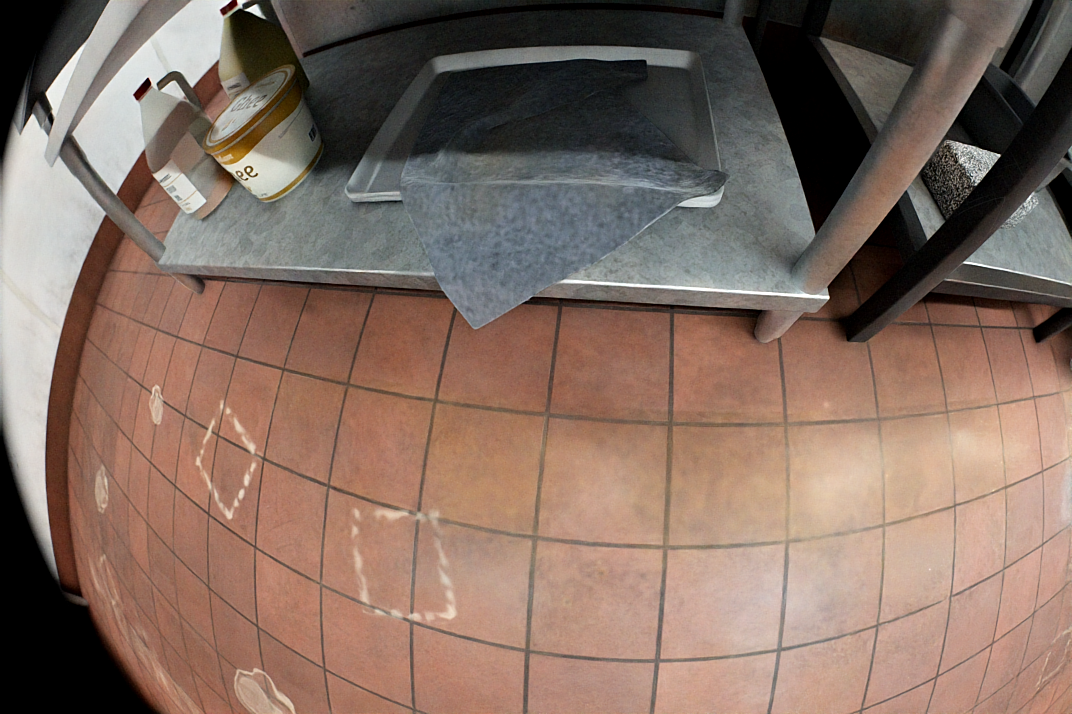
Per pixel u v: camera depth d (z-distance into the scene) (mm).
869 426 455
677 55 547
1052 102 142
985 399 460
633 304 540
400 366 491
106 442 315
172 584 232
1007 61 488
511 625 342
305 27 660
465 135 444
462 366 494
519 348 508
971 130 491
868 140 450
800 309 402
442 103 512
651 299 403
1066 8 278
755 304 398
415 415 460
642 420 467
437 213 396
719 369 497
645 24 656
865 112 483
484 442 449
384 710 248
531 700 291
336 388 470
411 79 576
